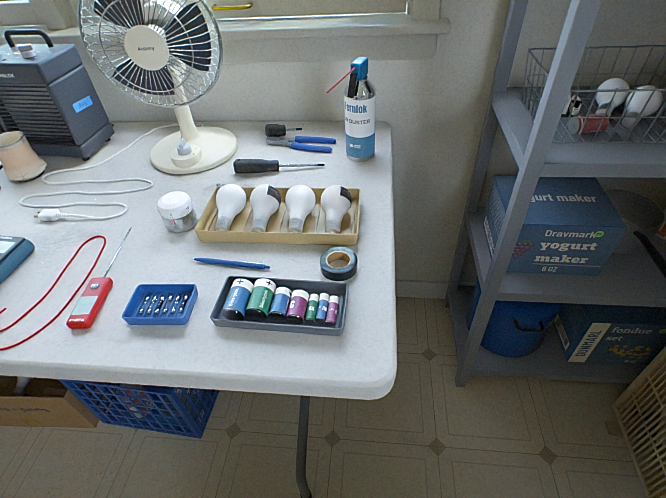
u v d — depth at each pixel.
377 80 1.026
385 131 1.028
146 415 1.279
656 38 0.903
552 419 1.211
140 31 0.743
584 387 1.277
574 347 1.192
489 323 1.205
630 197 1.106
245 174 0.917
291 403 1.291
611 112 0.860
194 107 1.125
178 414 1.223
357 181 0.874
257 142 1.022
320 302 0.616
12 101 0.935
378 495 1.091
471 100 1.038
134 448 1.215
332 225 0.724
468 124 1.083
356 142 0.894
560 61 0.611
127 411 1.168
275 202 0.770
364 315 0.615
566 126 0.752
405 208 1.295
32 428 1.277
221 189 0.776
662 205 1.197
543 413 1.226
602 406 1.231
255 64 1.028
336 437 1.207
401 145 1.144
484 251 1.089
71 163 0.996
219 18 1.006
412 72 1.004
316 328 0.577
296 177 0.897
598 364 1.224
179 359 0.576
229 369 0.560
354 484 1.113
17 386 1.344
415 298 1.572
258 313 0.596
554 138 0.796
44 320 0.641
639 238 0.966
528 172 0.745
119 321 0.632
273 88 1.066
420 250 1.415
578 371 1.211
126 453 1.206
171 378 0.569
